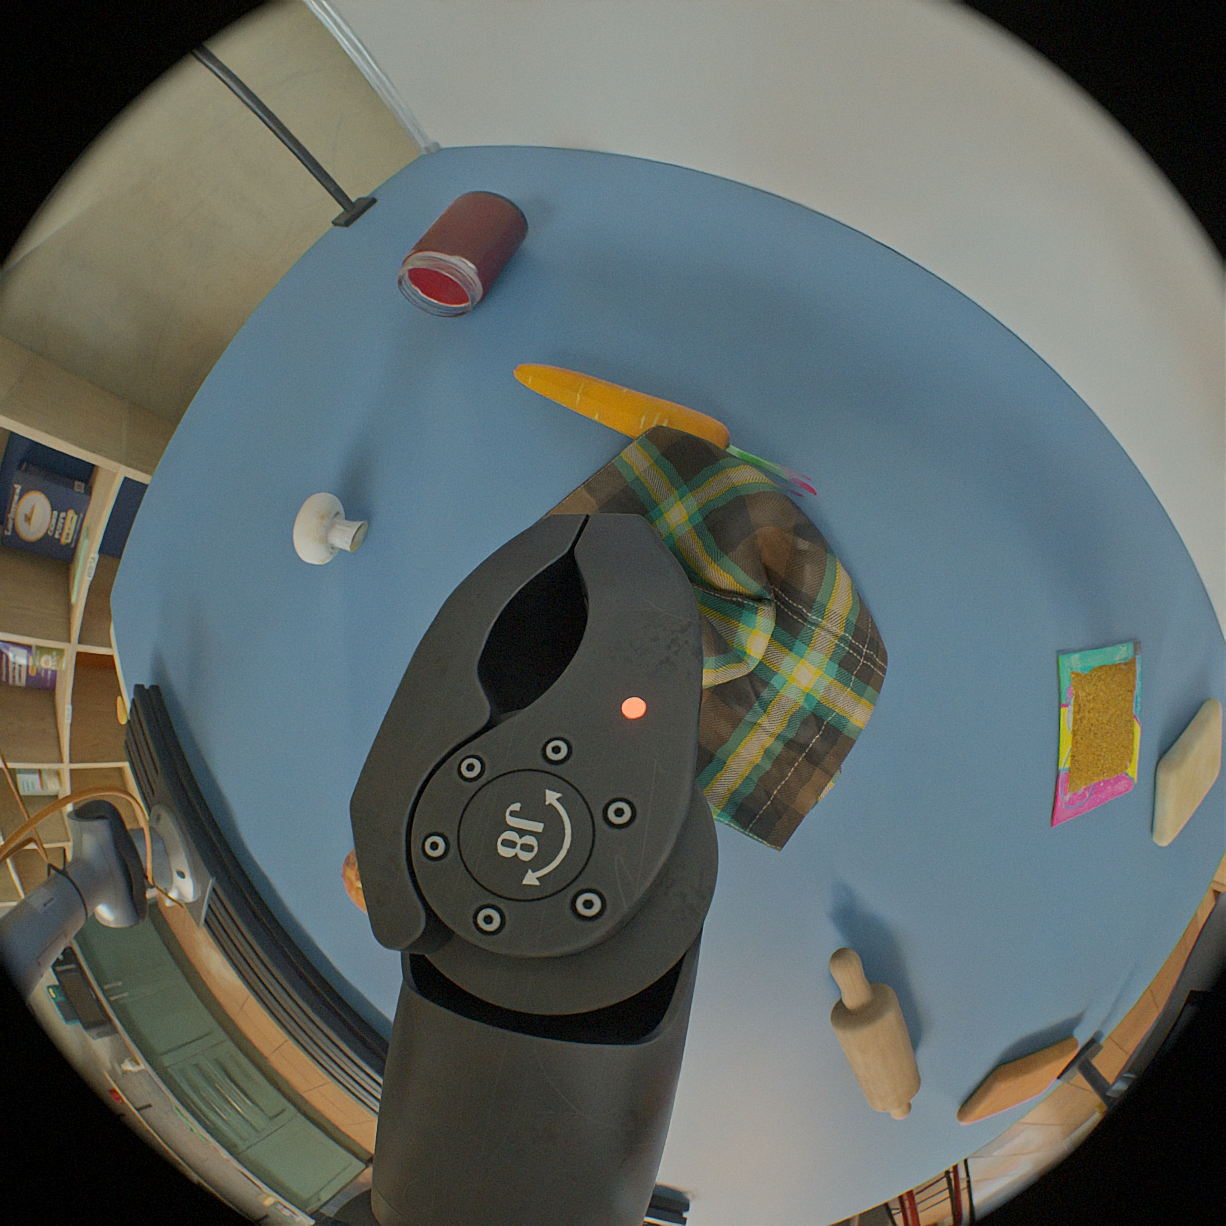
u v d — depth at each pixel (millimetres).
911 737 207
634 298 274
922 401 225
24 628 310
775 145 208
